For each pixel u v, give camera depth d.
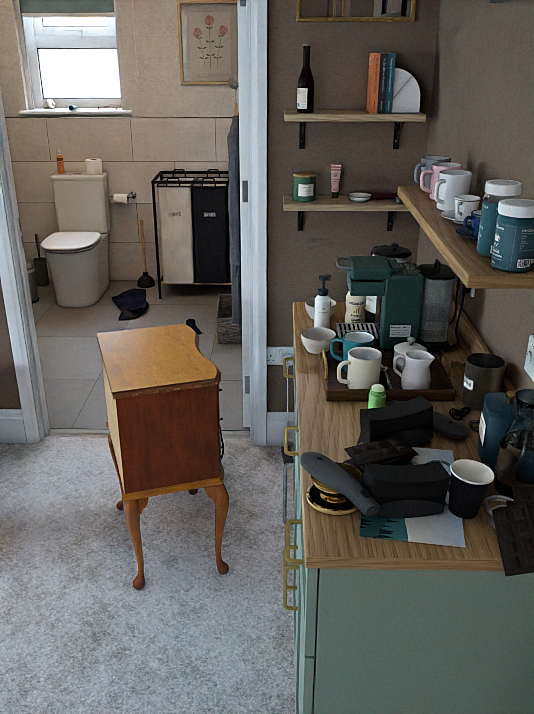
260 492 2.935
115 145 5.069
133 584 2.413
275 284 2.964
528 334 1.605
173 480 2.287
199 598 2.382
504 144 1.786
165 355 2.345
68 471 3.080
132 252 5.394
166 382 2.162
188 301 5.052
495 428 1.448
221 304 4.709
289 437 3.248
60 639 2.221
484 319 1.946
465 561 1.225
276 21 2.552
